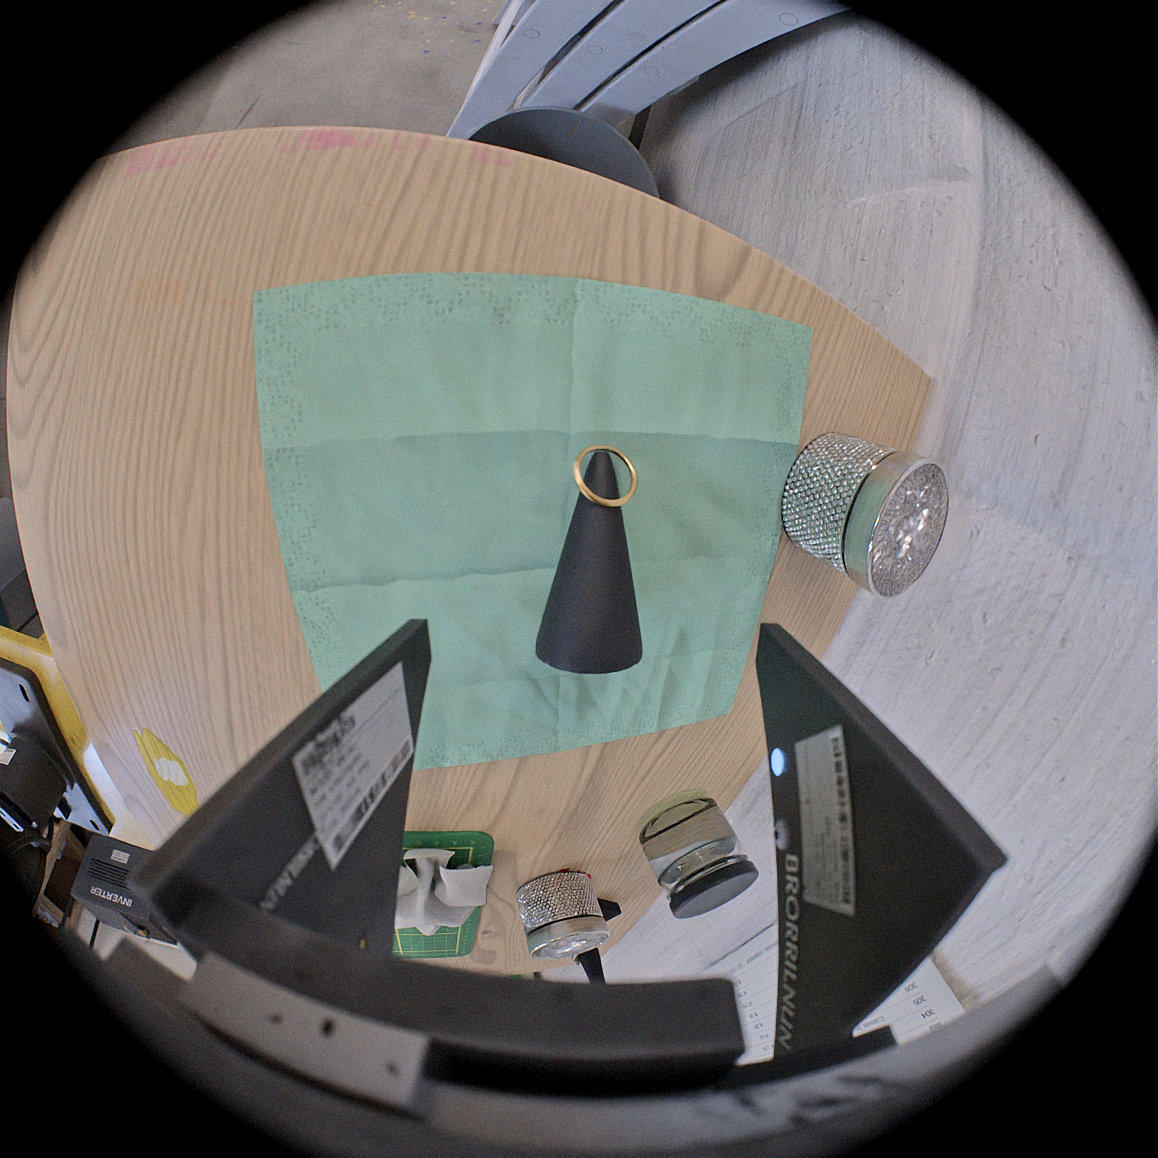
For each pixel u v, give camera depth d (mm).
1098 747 81
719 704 212
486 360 113
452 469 125
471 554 139
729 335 127
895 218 167
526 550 144
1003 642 136
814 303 129
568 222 100
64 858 855
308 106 418
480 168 86
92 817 183
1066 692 102
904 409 162
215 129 362
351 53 370
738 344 129
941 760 155
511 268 103
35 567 85
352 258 89
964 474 159
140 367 79
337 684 64
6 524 463
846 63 145
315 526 120
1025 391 120
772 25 150
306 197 76
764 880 246
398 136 74
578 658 128
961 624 158
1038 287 98
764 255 117
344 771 58
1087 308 76
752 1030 197
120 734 125
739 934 251
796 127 227
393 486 122
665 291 116
